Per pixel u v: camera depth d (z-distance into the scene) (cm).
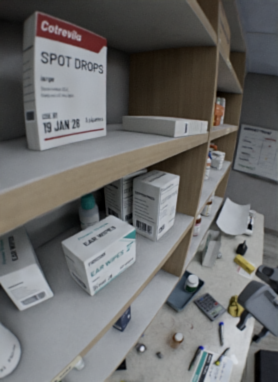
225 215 142.9
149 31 23.9
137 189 33.4
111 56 32.8
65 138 16.0
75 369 28.0
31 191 8.3
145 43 29.6
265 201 262.6
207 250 98.8
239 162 266.2
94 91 17.5
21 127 23.4
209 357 55.3
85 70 15.4
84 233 25.4
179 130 22.6
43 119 13.2
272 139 224.4
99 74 17.3
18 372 12.2
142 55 35.5
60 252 31.0
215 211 93.0
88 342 17.3
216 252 97.9
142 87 38.9
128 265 29.0
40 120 13.0
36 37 9.8
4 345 11.9
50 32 10.6
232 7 35.9
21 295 18.9
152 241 35.5
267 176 247.1
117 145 15.9
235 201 293.6
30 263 19.2
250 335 61.7
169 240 35.9
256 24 85.0
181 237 38.3
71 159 11.5
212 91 31.1
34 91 11.7
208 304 78.0
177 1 14.6
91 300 22.9
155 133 23.8
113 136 21.1
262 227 140.5
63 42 12.0
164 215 34.9
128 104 42.6
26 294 19.4
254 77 206.2
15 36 16.9
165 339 64.1
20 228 24.9
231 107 86.1
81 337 17.7
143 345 58.8
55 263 28.4
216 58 27.9
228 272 98.5
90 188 11.9
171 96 36.1
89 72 16.0
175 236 37.1
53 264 28.2
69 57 13.2
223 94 85.7
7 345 12.4
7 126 21.5
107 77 34.2
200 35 23.5
